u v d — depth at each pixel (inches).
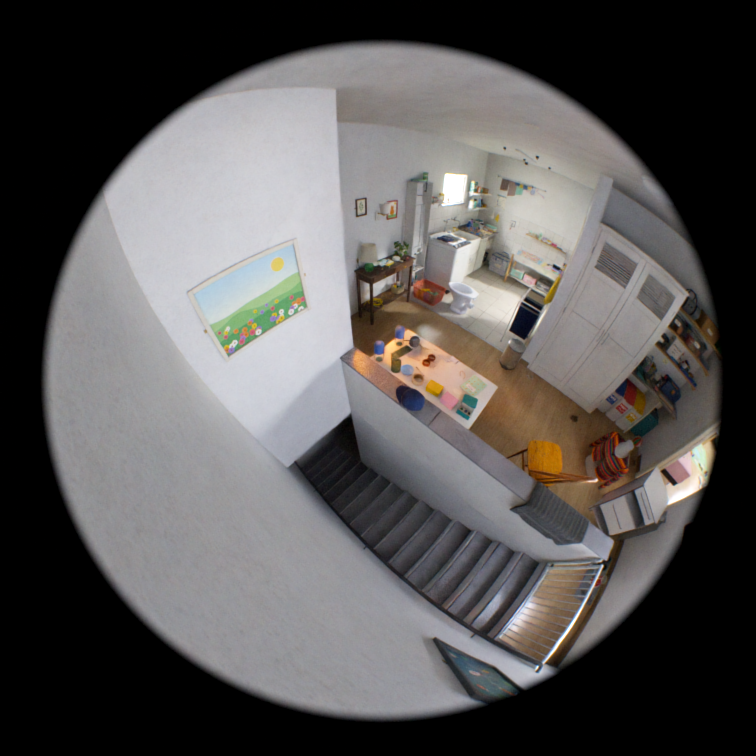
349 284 119.05
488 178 139.82
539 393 106.98
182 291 29.76
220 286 35.13
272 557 14.33
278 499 33.33
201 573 6.12
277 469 59.97
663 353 57.91
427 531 100.00
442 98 24.57
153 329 22.73
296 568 16.16
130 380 10.80
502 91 14.09
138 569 3.05
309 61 8.91
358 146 67.52
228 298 37.84
